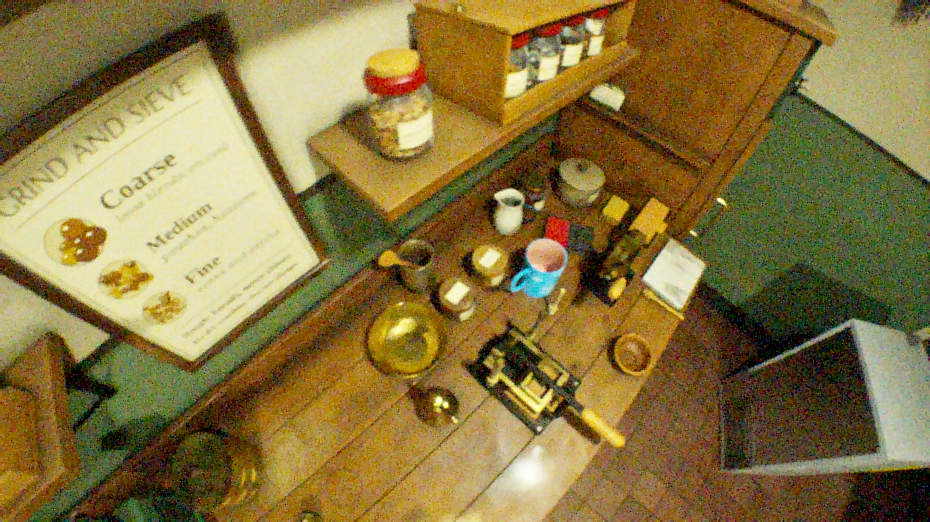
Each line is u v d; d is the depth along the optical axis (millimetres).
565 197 968
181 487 447
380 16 412
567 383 684
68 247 258
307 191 519
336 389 694
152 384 464
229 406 637
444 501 565
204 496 444
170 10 230
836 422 703
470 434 642
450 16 383
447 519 544
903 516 849
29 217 210
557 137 1097
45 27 156
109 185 269
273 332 658
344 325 783
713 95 637
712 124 681
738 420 1249
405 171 404
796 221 1082
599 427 547
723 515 1079
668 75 694
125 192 287
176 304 422
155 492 521
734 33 517
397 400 684
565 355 735
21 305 239
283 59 357
